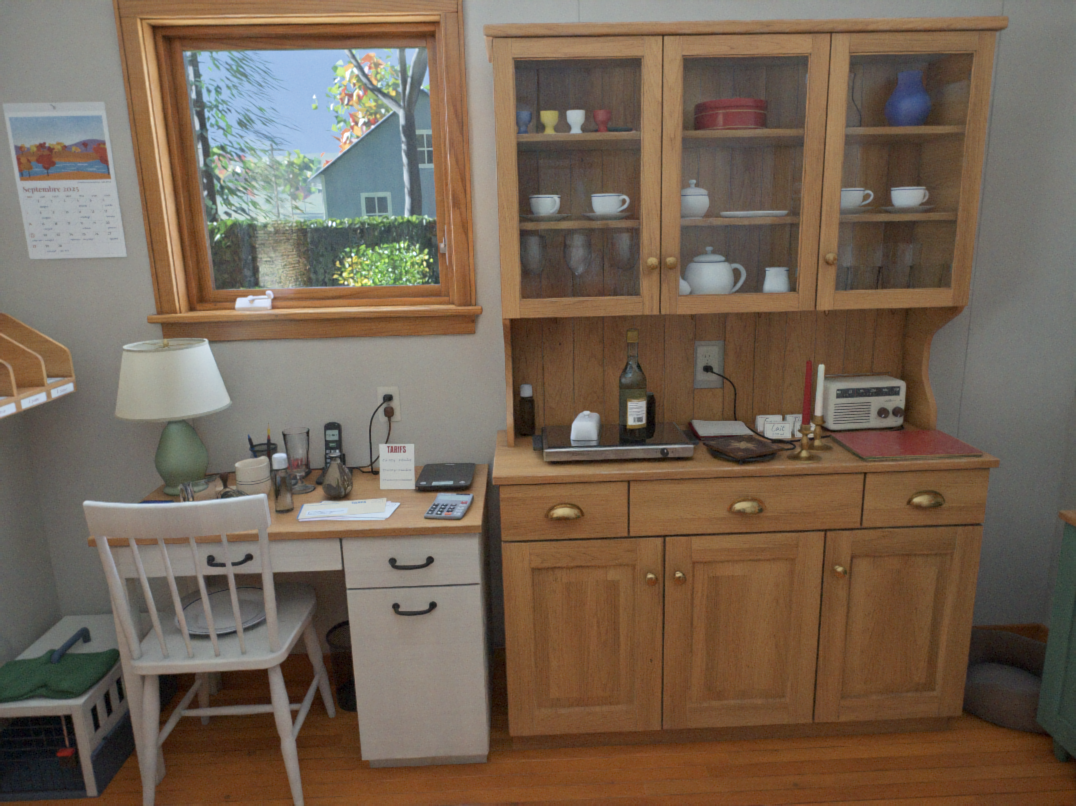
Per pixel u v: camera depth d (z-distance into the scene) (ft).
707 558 6.530
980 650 8.091
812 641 6.755
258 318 7.246
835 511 6.475
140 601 8.024
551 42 5.961
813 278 6.469
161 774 6.791
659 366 7.550
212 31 6.976
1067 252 7.551
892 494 6.460
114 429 7.589
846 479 6.412
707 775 6.705
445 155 7.305
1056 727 6.596
